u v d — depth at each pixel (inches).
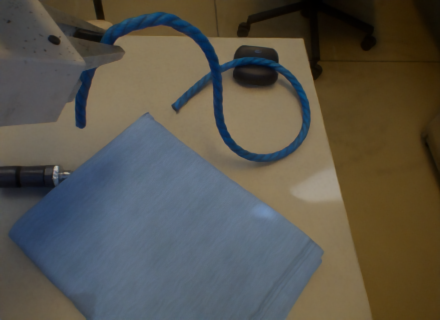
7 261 14.12
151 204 14.99
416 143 54.20
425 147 53.99
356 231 46.80
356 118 55.52
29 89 7.24
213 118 18.11
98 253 13.88
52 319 13.29
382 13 67.75
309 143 17.86
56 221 14.27
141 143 15.95
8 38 6.71
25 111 7.65
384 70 60.81
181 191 15.37
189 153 16.24
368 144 53.41
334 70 59.89
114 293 13.21
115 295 13.17
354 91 58.08
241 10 65.00
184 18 62.85
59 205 14.53
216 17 63.61
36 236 13.90
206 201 15.25
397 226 47.59
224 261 14.29
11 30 6.92
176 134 17.49
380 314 42.18
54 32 7.79
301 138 17.51
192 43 20.42
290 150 17.16
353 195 49.23
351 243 15.60
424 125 55.95
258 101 18.85
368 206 48.63
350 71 60.08
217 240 14.63
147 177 15.54
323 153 17.65
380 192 49.78
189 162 16.04
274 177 16.81
